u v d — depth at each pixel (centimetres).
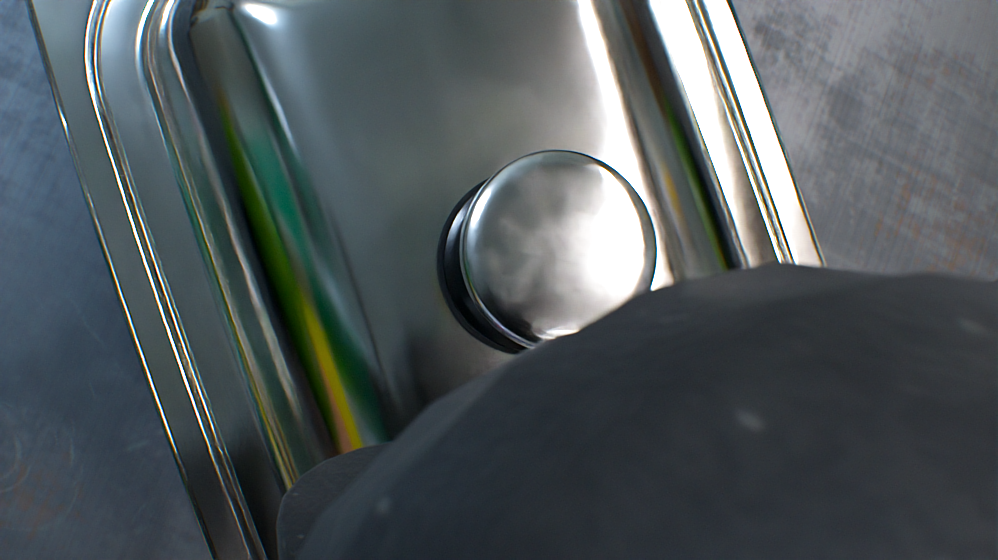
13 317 19.5
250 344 17.6
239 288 17.2
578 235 14.1
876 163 22.9
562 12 16.4
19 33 19.9
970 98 23.5
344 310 15.7
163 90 17.6
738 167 19.7
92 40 17.8
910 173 23.1
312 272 15.8
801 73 22.7
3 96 19.7
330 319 15.8
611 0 16.8
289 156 15.7
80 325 19.7
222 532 17.6
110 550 19.5
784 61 22.7
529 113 16.2
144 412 19.8
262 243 16.2
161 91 17.7
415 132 15.9
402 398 15.7
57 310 19.7
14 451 19.3
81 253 19.8
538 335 13.9
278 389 17.0
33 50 19.9
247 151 16.0
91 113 17.6
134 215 17.7
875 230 22.8
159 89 17.8
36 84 19.9
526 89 16.2
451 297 15.6
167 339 17.6
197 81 16.3
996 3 23.8
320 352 16.0
